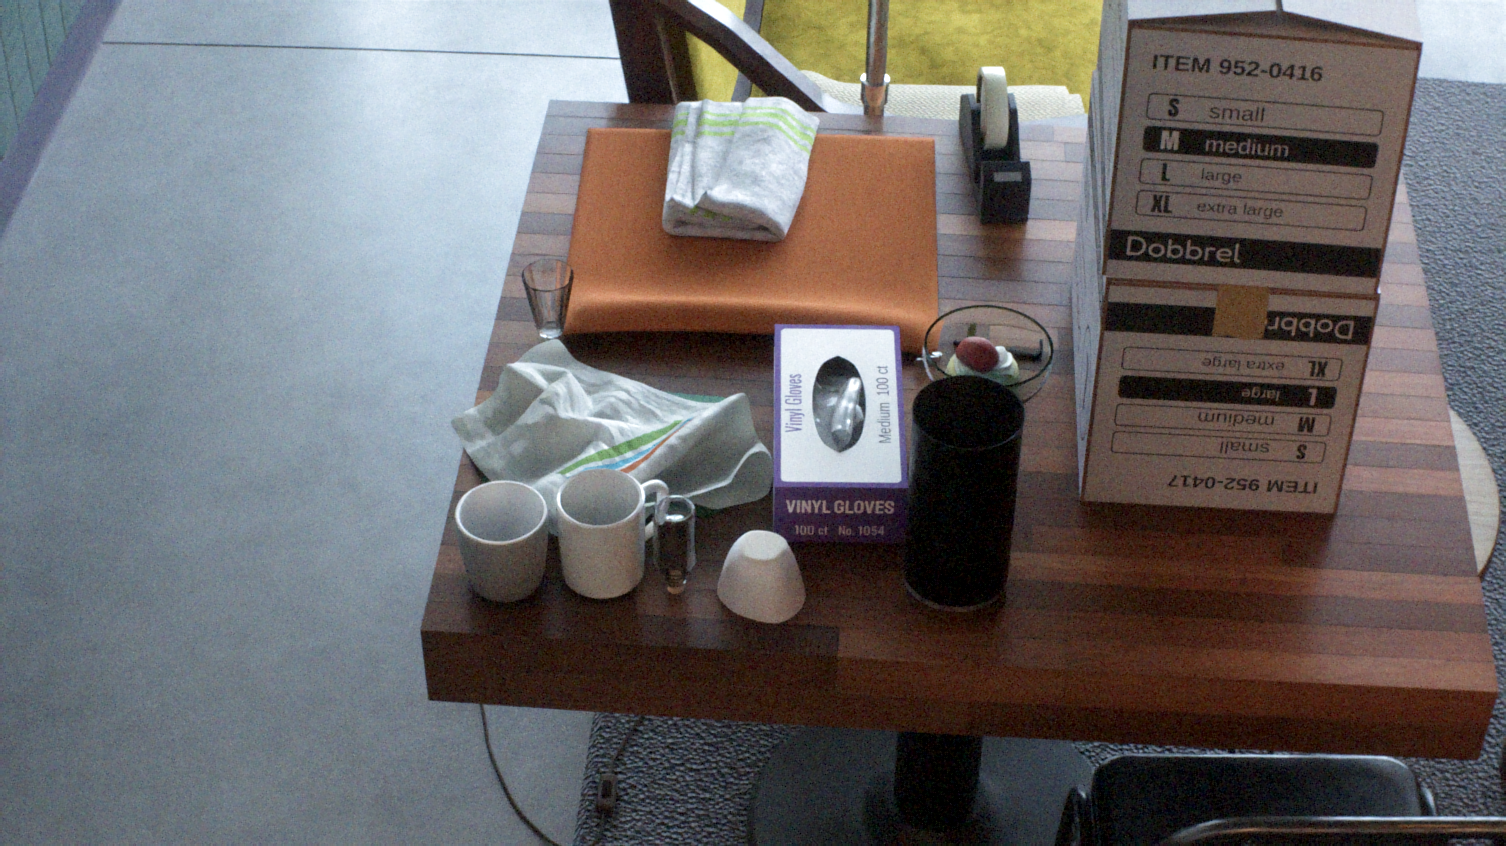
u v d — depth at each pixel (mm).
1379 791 2631
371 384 3812
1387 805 2617
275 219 4115
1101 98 2476
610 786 3193
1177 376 2401
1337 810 2614
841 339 2581
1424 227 4110
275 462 3683
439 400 3786
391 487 3646
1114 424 2445
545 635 2371
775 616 2382
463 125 4312
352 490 3640
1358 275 2304
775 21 3779
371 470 3672
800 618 2391
